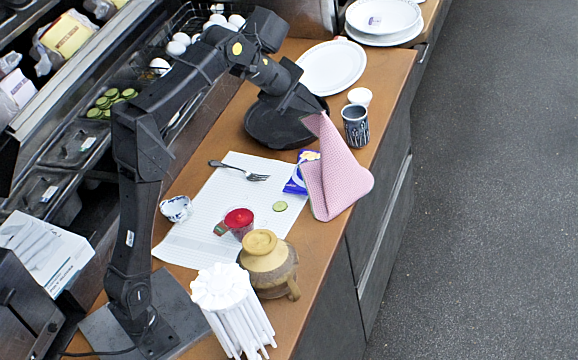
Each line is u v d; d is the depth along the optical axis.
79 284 1.171
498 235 2.512
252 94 1.665
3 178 1.099
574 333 2.214
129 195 0.989
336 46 1.782
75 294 1.163
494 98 3.094
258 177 1.443
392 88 1.685
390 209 1.956
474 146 2.862
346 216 1.380
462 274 2.382
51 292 1.109
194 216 1.376
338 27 1.853
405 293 2.322
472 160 2.801
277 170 1.472
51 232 1.150
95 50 1.152
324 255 1.307
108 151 1.461
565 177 2.732
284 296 1.238
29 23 1.057
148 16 1.709
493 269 2.399
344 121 1.457
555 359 2.146
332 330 1.517
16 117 0.974
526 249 2.465
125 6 1.204
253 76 1.092
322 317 1.412
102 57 1.547
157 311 1.180
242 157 1.502
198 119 1.508
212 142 1.538
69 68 1.076
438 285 2.347
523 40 3.435
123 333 1.159
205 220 1.368
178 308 1.197
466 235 2.511
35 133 1.360
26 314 1.056
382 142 1.573
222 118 1.599
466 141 2.884
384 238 1.921
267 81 1.116
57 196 1.295
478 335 2.205
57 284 1.120
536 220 2.566
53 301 1.205
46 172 1.349
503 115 3.008
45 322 1.115
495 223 2.554
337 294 1.503
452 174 2.741
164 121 0.957
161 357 1.127
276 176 1.460
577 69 3.260
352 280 1.622
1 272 0.975
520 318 2.253
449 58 3.317
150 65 1.552
